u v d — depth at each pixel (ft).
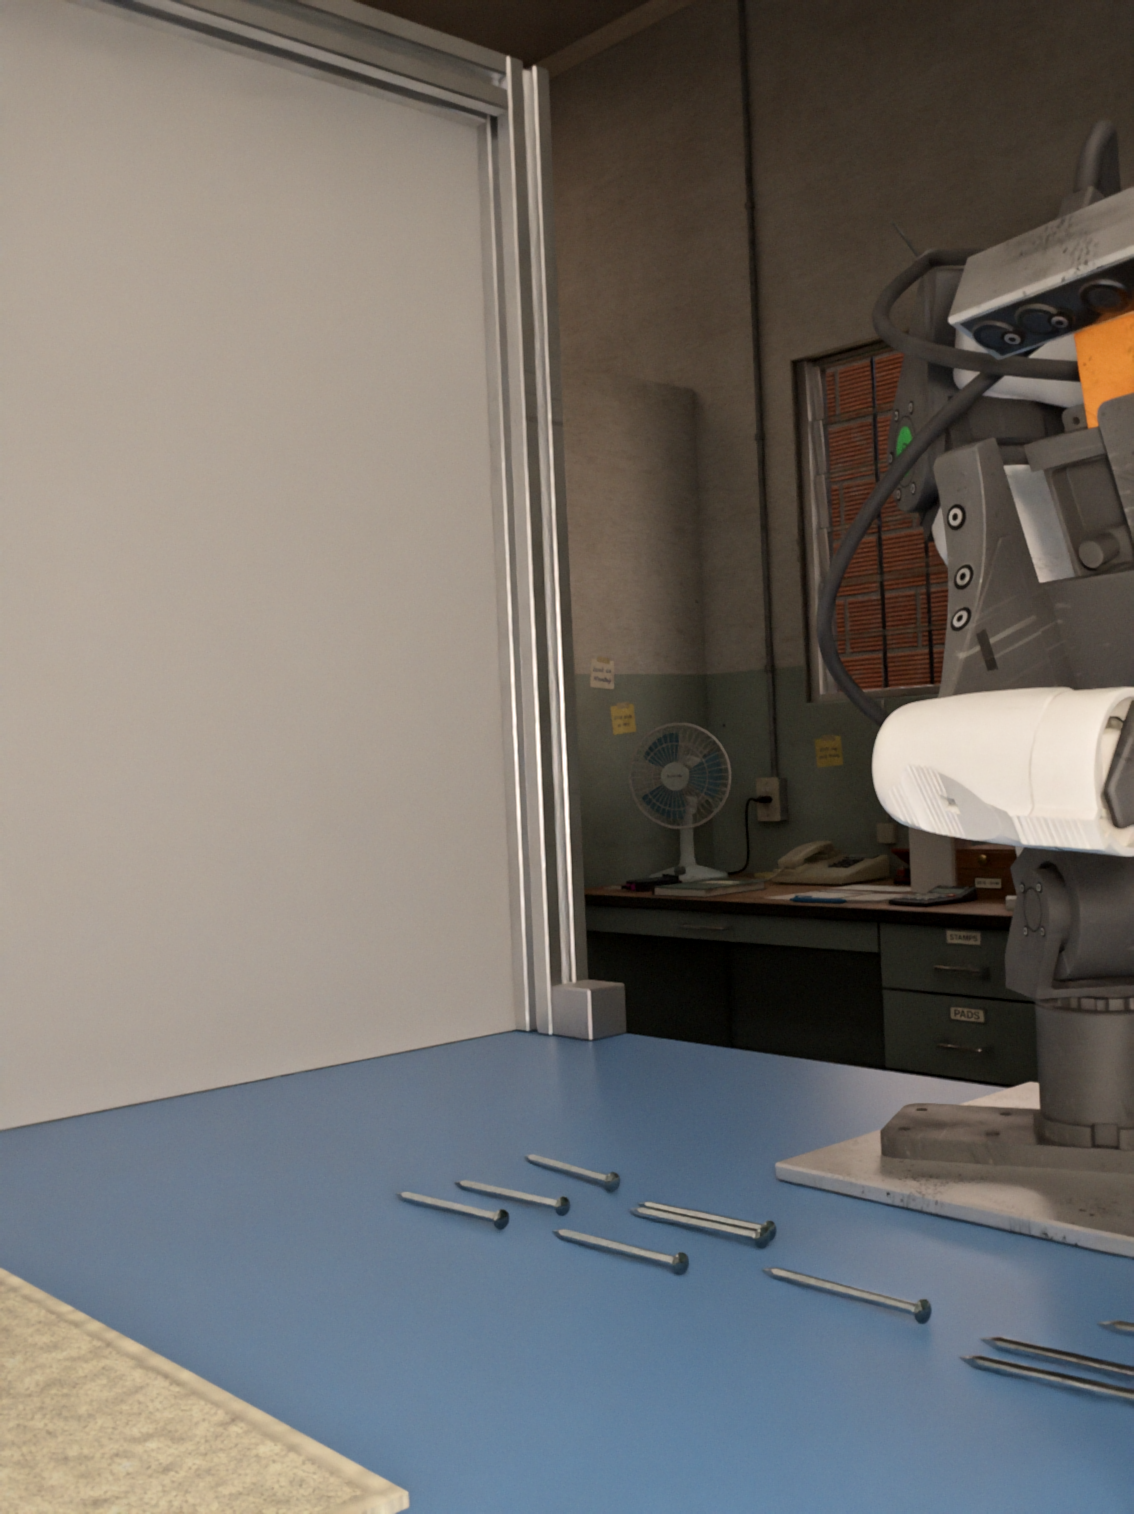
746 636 13.885
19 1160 2.666
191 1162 2.601
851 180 12.870
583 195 15.260
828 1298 1.827
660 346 14.553
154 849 3.124
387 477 3.536
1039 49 11.563
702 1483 1.377
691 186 14.196
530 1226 2.160
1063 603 1.626
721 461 14.036
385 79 3.449
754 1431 1.478
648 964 13.292
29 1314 1.852
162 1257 2.093
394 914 3.514
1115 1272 1.873
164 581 3.155
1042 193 11.584
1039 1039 2.311
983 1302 1.792
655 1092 2.985
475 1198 2.311
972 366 1.881
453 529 3.659
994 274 1.560
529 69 3.708
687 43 14.174
